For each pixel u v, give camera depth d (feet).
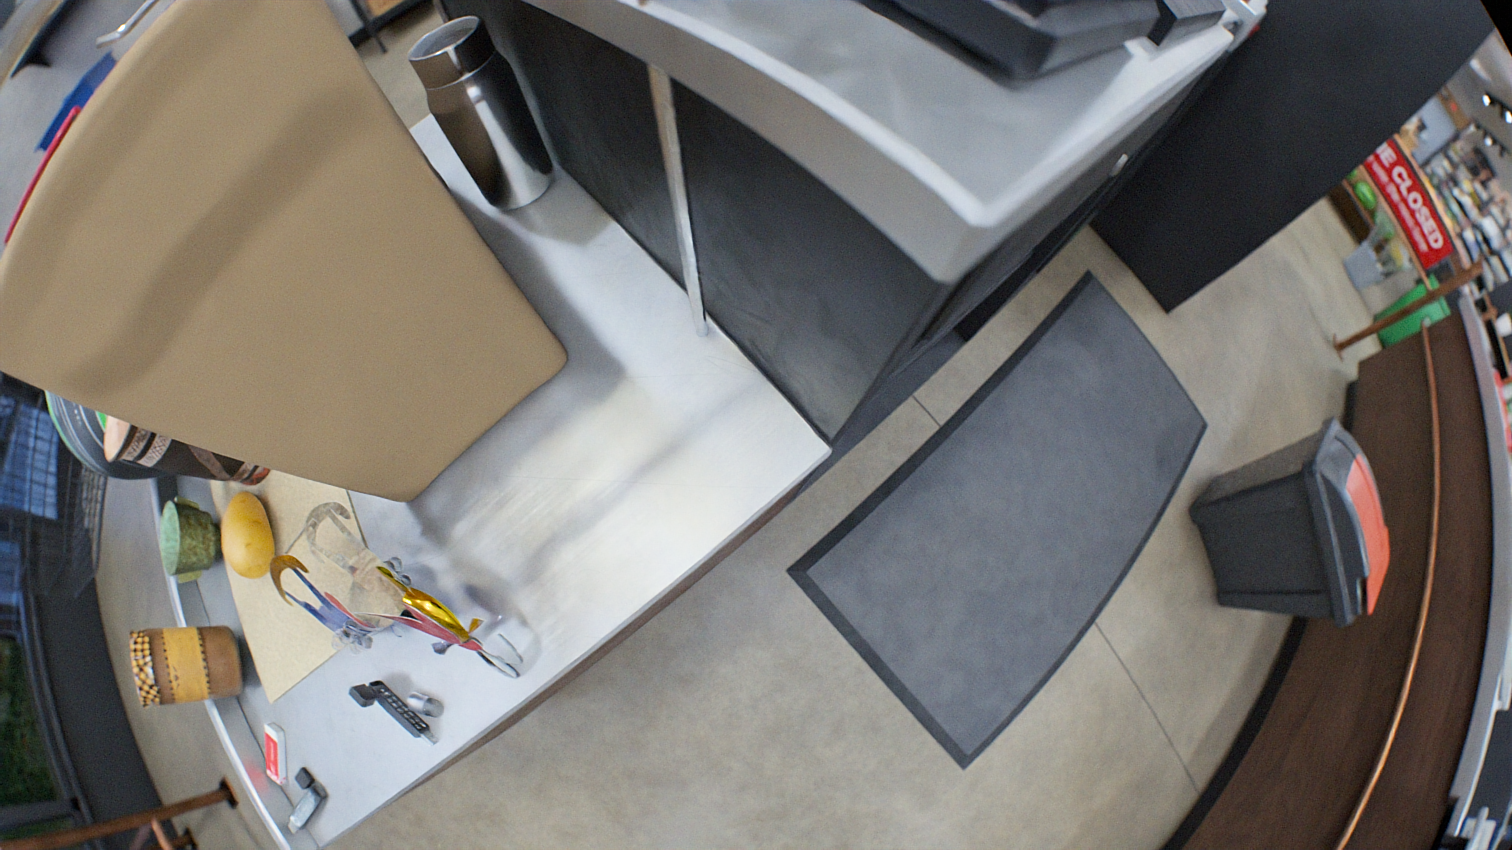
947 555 2.936
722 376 1.166
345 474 0.801
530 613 1.033
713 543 1.073
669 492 1.100
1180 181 2.482
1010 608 2.840
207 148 0.227
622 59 0.594
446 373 0.854
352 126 0.361
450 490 1.102
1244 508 2.339
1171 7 0.335
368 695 0.883
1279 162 1.548
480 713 0.971
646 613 1.624
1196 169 2.274
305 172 0.357
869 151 0.323
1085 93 0.336
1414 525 1.353
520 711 1.521
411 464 0.978
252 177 0.301
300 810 0.802
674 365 1.174
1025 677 2.721
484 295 0.770
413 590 0.792
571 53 0.695
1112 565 2.882
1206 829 1.896
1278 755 1.756
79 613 2.117
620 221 1.271
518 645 1.015
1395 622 1.212
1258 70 1.234
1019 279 2.163
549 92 0.938
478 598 1.040
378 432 0.812
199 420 0.423
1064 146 0.309
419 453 0.974
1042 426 3.138
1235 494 2.427
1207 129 1.952
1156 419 3.151
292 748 0.902
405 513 1.088
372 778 0.904
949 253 0.336
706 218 0.813
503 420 1.145
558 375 1.171
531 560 1.063
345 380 0.653
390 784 0.904
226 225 0.309
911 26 0.349
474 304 0.771
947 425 3.164
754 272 0.819
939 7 0.295
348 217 0.456
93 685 1.864
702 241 0.906
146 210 0.199
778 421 1.138
